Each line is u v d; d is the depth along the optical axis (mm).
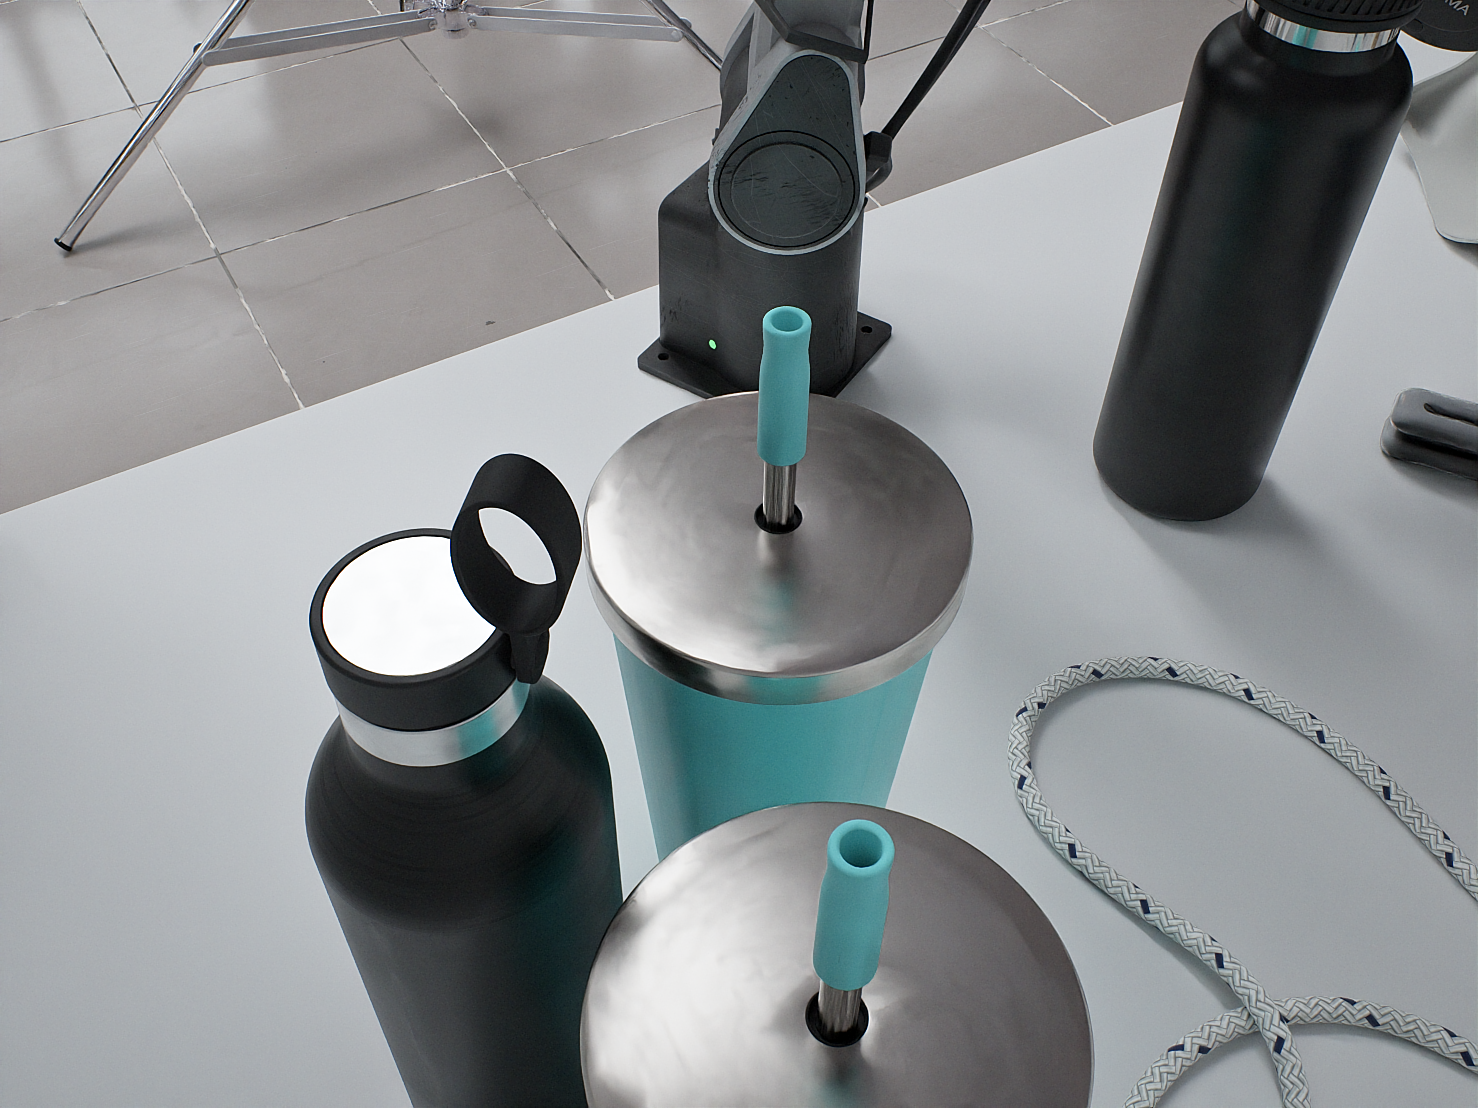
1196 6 2463
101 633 579
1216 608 593
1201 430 579
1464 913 503
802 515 375
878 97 2261
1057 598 596
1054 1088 277
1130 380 590
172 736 546
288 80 2276
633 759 542
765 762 380
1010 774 535
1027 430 663
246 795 530
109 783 532
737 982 290
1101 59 2344
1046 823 516
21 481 1688
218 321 1884
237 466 642
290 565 604
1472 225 768
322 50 2337
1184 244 533
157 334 1866
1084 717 557
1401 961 491
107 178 1947
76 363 1827
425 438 655
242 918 497
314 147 2152
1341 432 664
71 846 515
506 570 291
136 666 568
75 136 2165
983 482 640
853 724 374
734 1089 276
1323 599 597
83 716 552
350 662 285
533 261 1975
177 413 1767
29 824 521
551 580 600
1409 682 569
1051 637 583
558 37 2372
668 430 397
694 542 369
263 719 552
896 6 2452
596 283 1945
